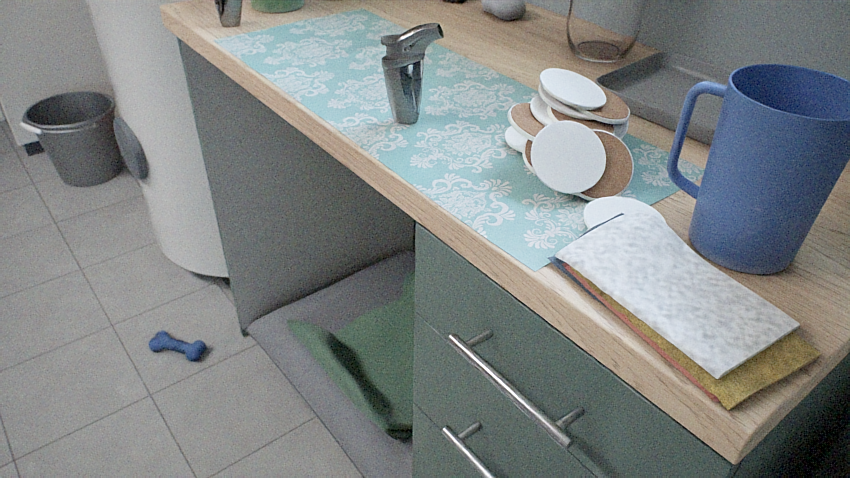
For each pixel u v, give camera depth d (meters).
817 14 0.870
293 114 0.886
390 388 1.500
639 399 0.539
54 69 2.338
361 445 1.352
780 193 0.543
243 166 1.454
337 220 1.723
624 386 0.548
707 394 0.485
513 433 0.726
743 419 0.469
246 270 1.611
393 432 1.339
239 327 1.718
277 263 1.664
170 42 1.399
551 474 0.694
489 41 1.082
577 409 0.602
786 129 0.510
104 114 2.179
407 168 0.740
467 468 0.857
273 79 0.931
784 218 0.557
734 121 0.544
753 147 0.534
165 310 1.797
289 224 1.625
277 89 0.906
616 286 0.558
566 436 0.577
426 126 0.825
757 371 0.493
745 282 0.594
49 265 1.940
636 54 1.051
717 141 0.574
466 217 0.664
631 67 0.955
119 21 1.402
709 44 1.005
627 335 0.535
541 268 0.602
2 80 2.252
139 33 1.399
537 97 0.758
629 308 0.541
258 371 1.629
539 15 1.199
